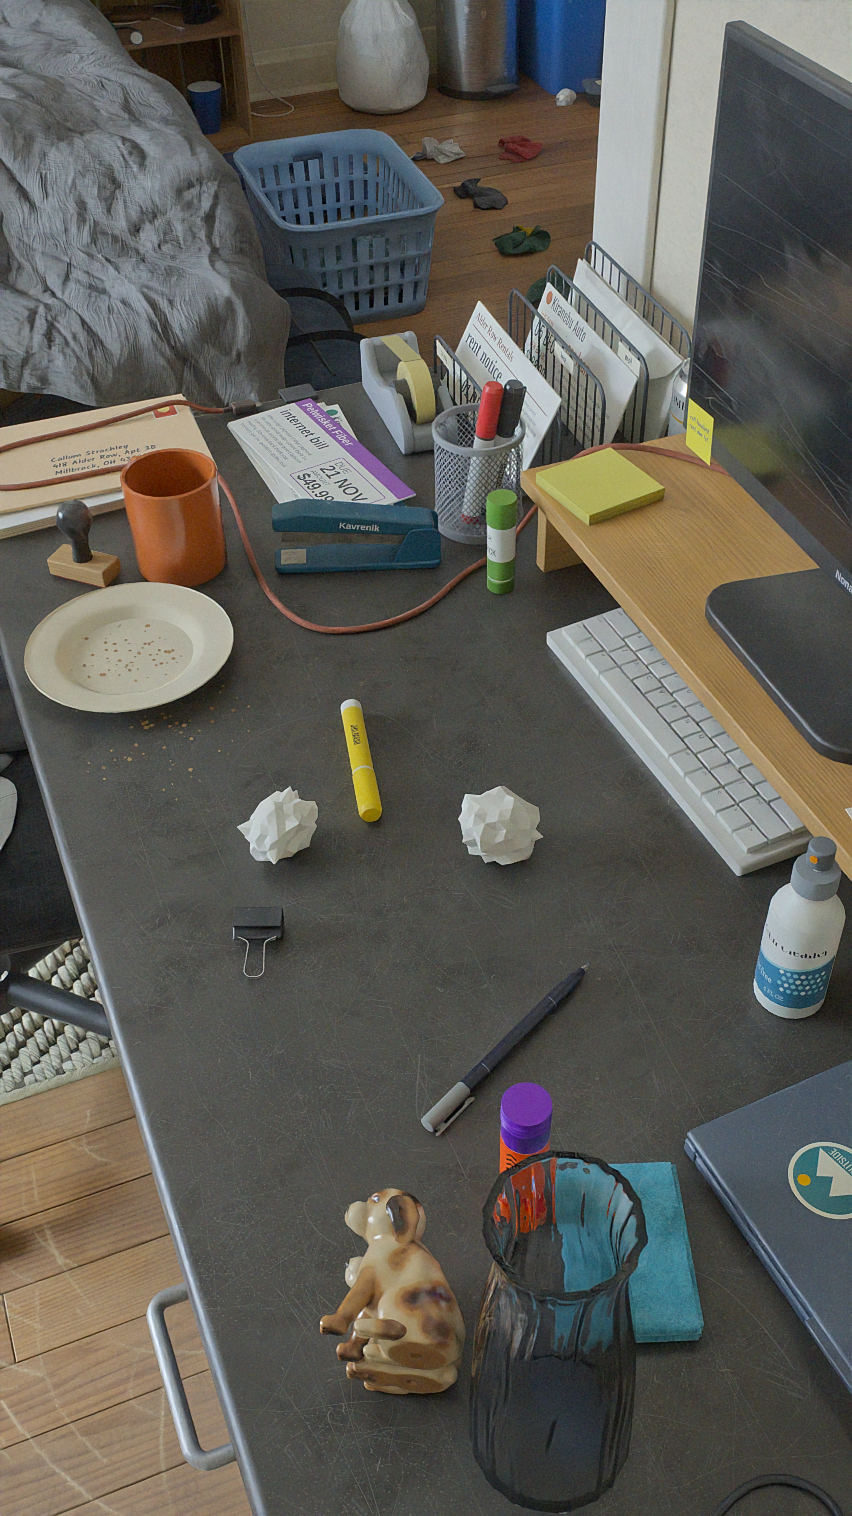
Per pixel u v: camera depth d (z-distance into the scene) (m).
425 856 1.027
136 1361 1.520
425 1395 0.747
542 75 4.335
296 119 4.218
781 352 0.997
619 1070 0.891
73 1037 1.823
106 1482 1.432
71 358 2.286
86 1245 1.619
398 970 0.952
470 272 3.439
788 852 1.011
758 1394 0.744
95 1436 1.464
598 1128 0.861
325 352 2.704
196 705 1.153
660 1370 0.754
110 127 2.497
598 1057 0.899
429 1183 0.837
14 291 2.320
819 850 0.835
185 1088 0.888
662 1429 0.732
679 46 1.319
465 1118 0.868
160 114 2.545
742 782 1.049
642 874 1.010
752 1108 0.844
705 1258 0.799
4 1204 1.658
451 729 1.126
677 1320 0.759
